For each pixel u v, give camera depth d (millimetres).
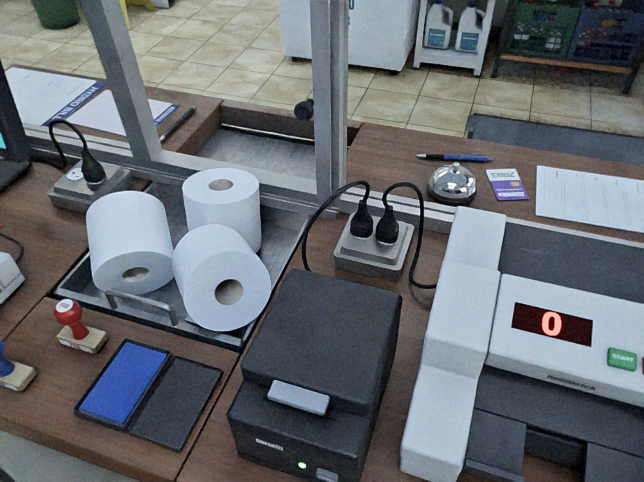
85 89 1210
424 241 837
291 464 555
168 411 638
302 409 509
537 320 535
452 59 3130
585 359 510
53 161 1017
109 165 935
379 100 2992
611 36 2815
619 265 623
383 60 3115
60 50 3544
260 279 718
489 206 893
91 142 1040
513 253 645
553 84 3066
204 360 691
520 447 530
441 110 2899
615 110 2849
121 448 610
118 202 784
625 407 540
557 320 533
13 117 829
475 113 2864
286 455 543
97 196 885
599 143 2629
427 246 829
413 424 540
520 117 2827
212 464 594
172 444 608
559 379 522
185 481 582
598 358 509
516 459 525
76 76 1261
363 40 3072
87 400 639
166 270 802
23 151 860
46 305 764
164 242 783
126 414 625
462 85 3088
